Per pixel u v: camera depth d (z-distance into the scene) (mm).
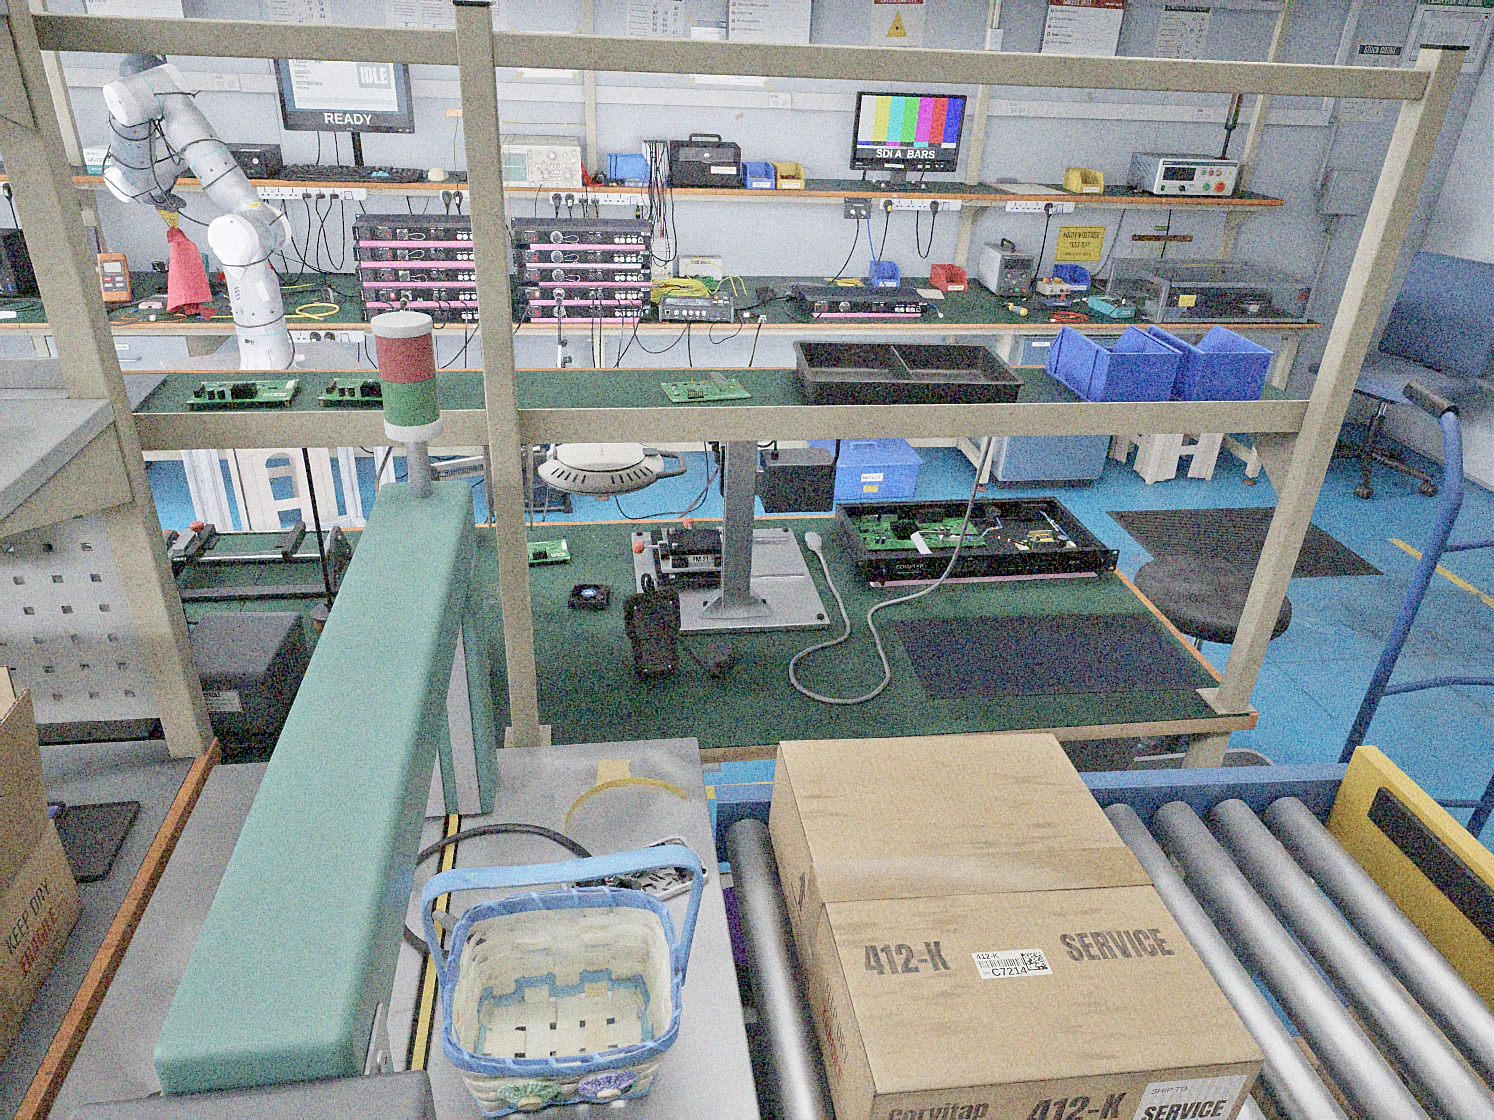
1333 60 4147
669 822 1125
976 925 872
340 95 3550
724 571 1578
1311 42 4101
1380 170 4394
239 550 1779
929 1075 742
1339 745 2688
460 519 940
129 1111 453
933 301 3908
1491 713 2845
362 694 694
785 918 1028
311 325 3309
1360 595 3422
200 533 1645
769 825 1121
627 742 1245
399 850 594
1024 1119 771
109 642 1135
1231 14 4007
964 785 1035
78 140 3560
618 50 959
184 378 1251
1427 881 1139
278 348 2740
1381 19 4098
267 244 2642
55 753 1185
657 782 1174
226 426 1101
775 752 1374
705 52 970
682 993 929
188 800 1130
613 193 3642
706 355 4351
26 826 881
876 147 3811
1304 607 3335
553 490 3710
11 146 876
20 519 830
